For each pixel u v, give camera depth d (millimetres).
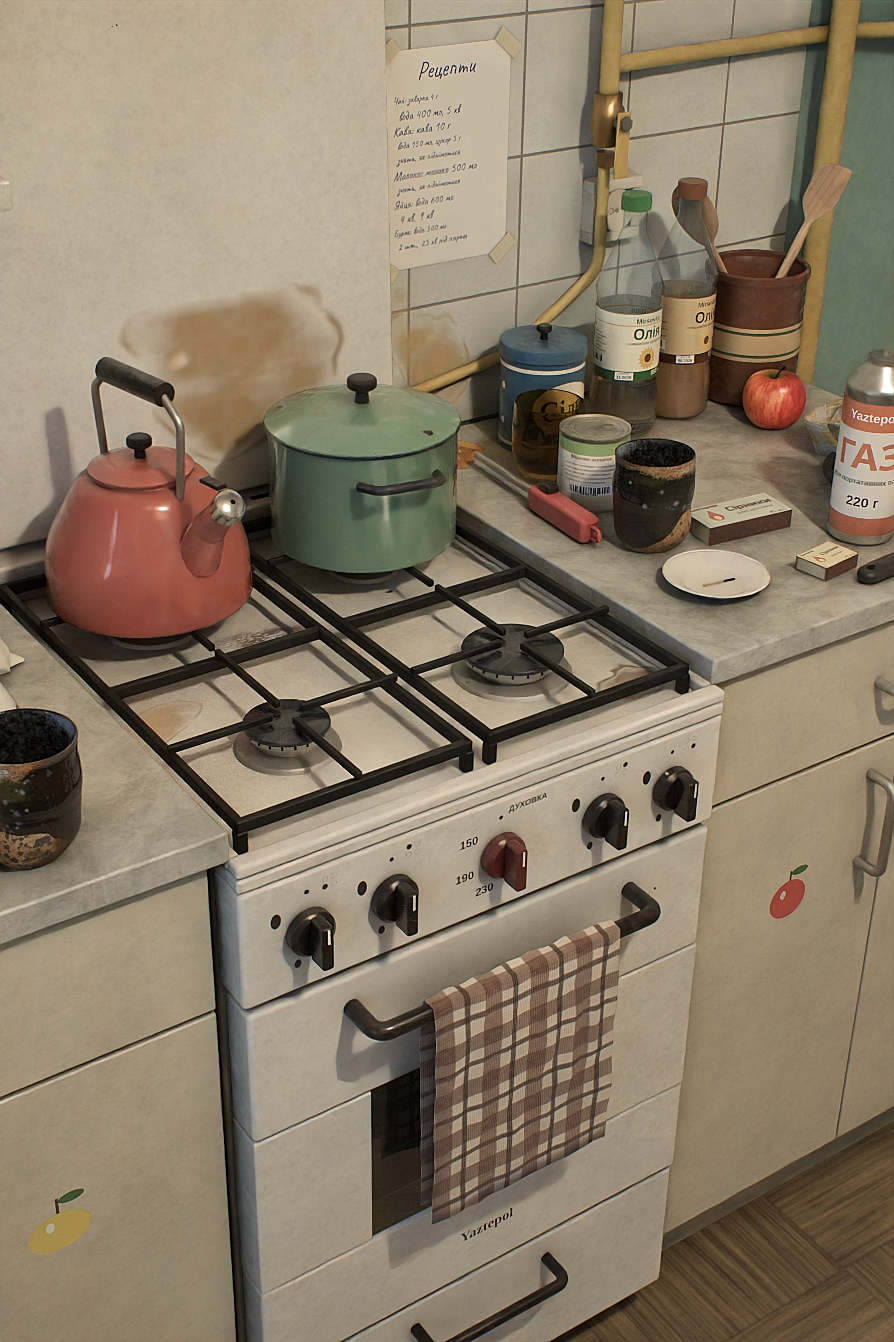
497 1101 1560
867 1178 2191
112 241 1676
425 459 1691
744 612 1671
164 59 1637
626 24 1975
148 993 1383
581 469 1845
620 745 1538
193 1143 1483
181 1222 1515
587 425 1867
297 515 1718
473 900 1513
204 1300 1574
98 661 1647
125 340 1722
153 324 1733
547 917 1580
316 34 1714
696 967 1794
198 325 1761
